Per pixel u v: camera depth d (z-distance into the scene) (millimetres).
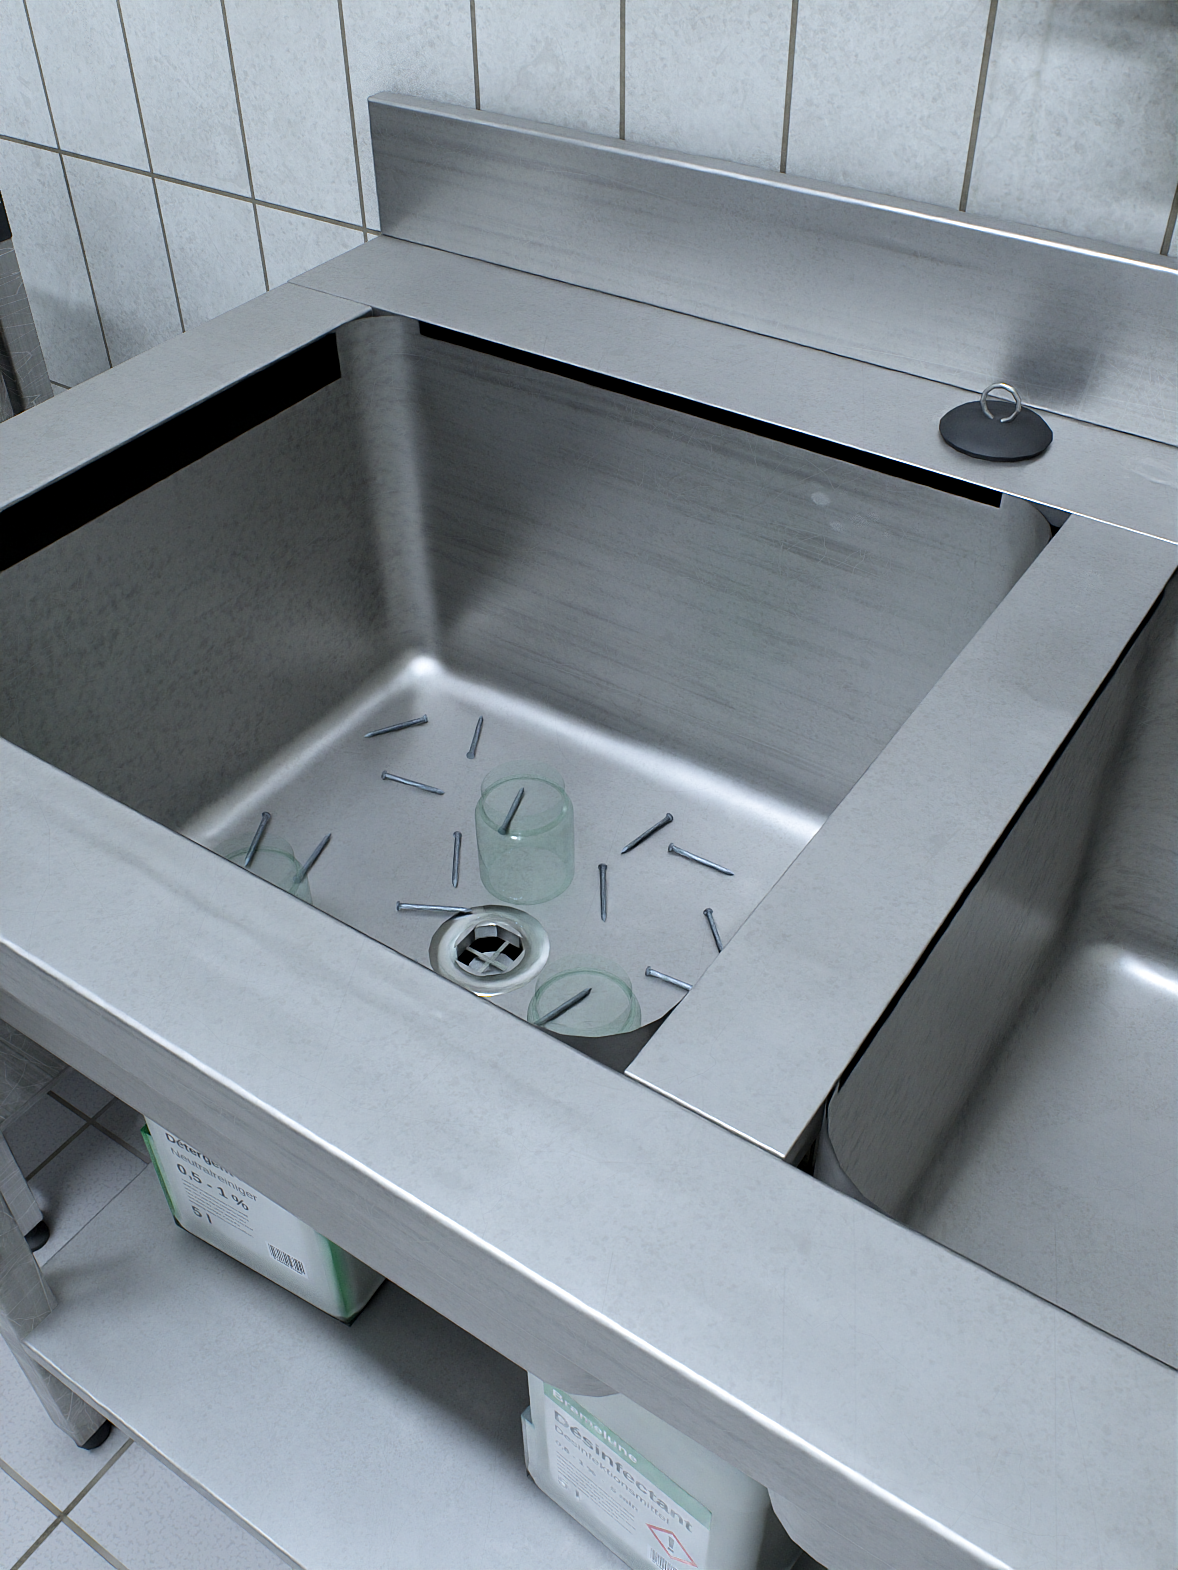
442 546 1086
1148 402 821
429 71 1000
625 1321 430
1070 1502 389
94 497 843
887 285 873
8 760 628
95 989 529
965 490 805
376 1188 471
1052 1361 419
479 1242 451
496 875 991
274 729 1066
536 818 1033
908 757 624
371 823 1031
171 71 1139
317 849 1004
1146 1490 391
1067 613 704
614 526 974
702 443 892
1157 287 782
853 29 819
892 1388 414
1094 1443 401
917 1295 436
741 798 1036
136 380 904
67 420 865
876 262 868
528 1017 897
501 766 1076
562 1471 982
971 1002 690
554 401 941
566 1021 894
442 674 1151
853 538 867
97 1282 1172
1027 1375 416
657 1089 494
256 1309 1154
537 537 1022
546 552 1025
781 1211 458
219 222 1206
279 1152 503
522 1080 497
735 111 888
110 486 851
